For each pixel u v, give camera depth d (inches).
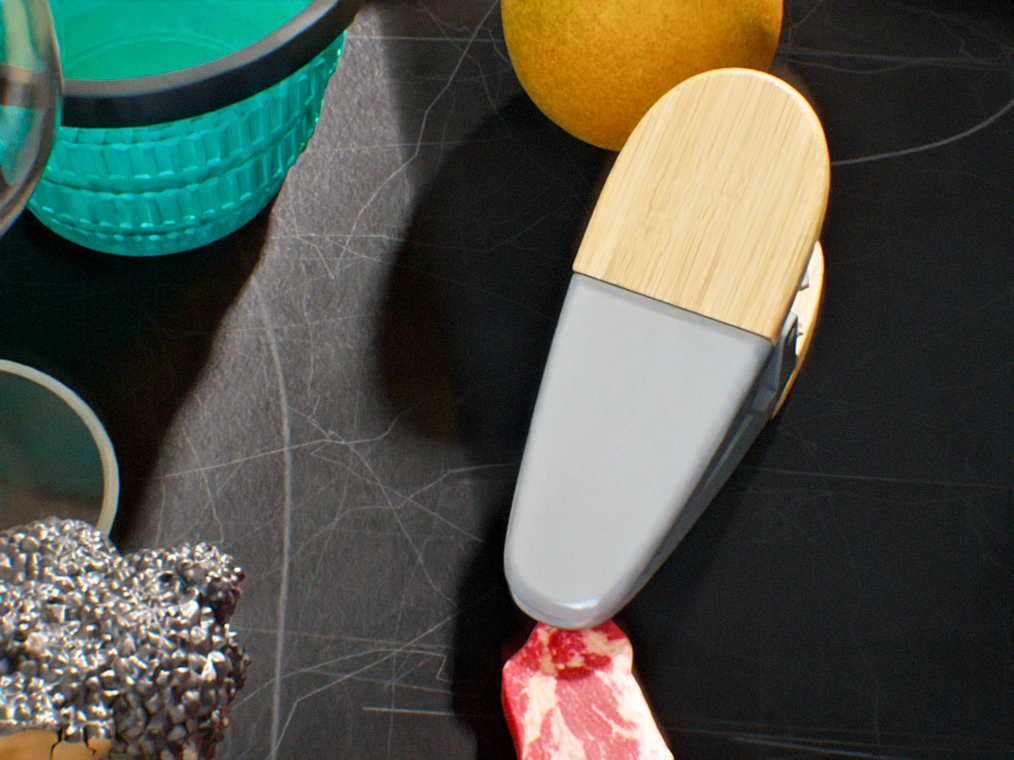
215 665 19.64
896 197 24.99
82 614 19.40
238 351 23.95
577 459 22.02
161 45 25.77
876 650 22.35
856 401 23.73
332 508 23.07
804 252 22.15
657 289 22.26
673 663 22.27
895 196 25.00
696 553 22.86
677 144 22.53
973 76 25.83
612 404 22.10
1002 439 23.52
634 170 22.54
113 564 20.06
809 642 22.39
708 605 22.58
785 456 23.40
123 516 22.99
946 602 22.61
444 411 23.62
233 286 24.34
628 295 22.31
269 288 24.34
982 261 24.59
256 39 25.44
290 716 21.96
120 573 19.81
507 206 24.88
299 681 22.14
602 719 21.55
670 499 21.82
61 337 24.02
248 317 24.16
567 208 24.87
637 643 22.37
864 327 24.17
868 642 22.39
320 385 23.76
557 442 22.09
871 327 24.17
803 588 22.68
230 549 22.83
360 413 23.60
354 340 24.03
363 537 22.91
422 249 24.59
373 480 23.23
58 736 18.89
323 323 24.13
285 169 24.08
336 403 23.66
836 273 24.50
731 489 23.21
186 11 25.63
